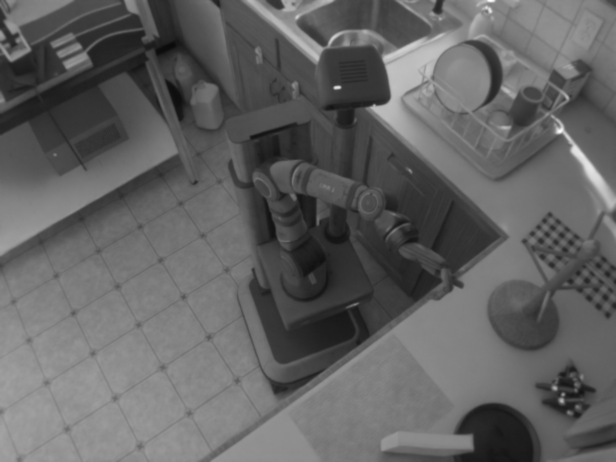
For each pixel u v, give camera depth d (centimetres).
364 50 90.4
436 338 103.8
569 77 128.6
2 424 179.2
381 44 170.2
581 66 131.2
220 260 217.2
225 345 196.7
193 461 173.2
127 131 228.2
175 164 246.5
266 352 171.4
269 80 195.6
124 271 214.9
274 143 113.2
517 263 112.9
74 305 206.4
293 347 170.9
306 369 170.5
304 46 155.1
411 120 137.2
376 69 90.2
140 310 205.0
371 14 182.0
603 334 103.1
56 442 176.2
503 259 113.6
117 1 178.1
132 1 168.0
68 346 196.6
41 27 171.4
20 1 182.1
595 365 99.5
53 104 153.7
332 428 94.3
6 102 144.3
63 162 210.1
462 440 75.4
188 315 203.7
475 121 136.3
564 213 120.2
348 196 93.4
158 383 188.6
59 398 185.2
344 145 111.4
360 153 162.4
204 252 219.5
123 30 167.9
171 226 227.0
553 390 93.7
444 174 127.0
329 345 171.1
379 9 178.4
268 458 91.7
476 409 93.8
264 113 113.4
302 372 170.5
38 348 196.1
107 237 224.3
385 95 90.2
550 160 129.3
